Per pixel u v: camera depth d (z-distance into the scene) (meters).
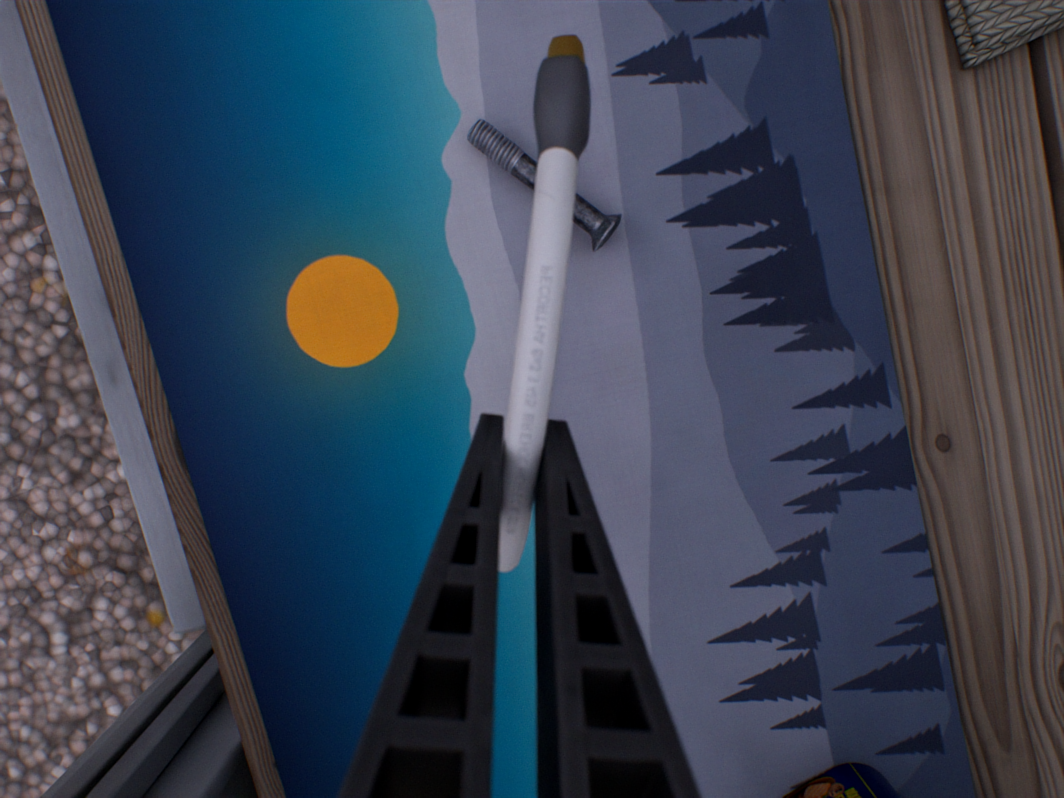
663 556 0.276
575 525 0.111
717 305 0.266
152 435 0.270
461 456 0.270
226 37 0.252
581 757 0.081
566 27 0.254
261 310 0.263
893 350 0.272
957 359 0.273
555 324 0.119
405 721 0.082
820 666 0.282
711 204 0.262
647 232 0.262
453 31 0.254
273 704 0.279
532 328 0.118
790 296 0.266
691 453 0.272
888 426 0.272
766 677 0.282
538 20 0.254
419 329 0.264
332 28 0.253
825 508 0.275
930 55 0.261
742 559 0.276
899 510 0.276
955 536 0.280
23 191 1.046
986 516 0.280
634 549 0.275
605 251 0.263
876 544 0.277
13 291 1.061
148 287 0.261
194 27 0.252
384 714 0.082
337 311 0.263
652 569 0.276
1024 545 0.281
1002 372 0.274
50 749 1.137
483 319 0.265
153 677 1.128
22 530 1.099
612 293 0.265
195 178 0.257
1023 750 0.290
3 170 1.042
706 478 0.273
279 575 0.273
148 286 0.261
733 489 0.273
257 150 0.257
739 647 0.280
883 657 0.282
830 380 0.270
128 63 0.253
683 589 0.277
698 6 0.254
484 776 0.078
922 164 0.265
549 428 0.130
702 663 0.281
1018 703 0.288
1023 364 0.274
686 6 0.254
